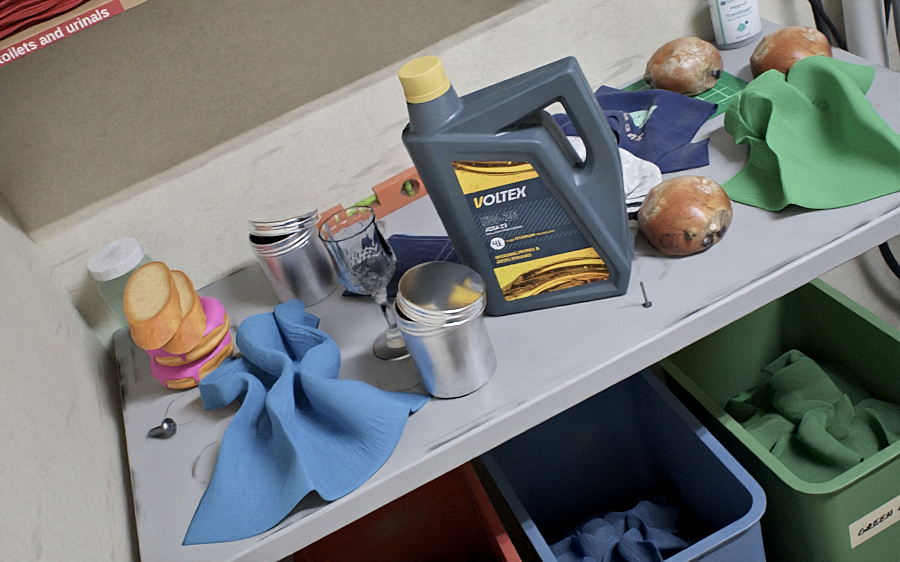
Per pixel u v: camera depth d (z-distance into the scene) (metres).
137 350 1.321
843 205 1.083
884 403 1.469
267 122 1.325
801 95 1.177
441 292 0.999
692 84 1.351
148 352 1.183
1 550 0.757
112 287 1.264
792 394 1.488
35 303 1.165
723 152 1.244
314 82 1.322
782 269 1.037
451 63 1.374
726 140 1.264
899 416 1.447
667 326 1.024
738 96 1.209
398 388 1.085
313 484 0.955
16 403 0.942
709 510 1.488
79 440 1.074
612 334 1.042
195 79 1.268
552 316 1.097
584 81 0.979
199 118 1.292
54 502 0.913
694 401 1.496
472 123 0.994
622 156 1.229
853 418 1.456
